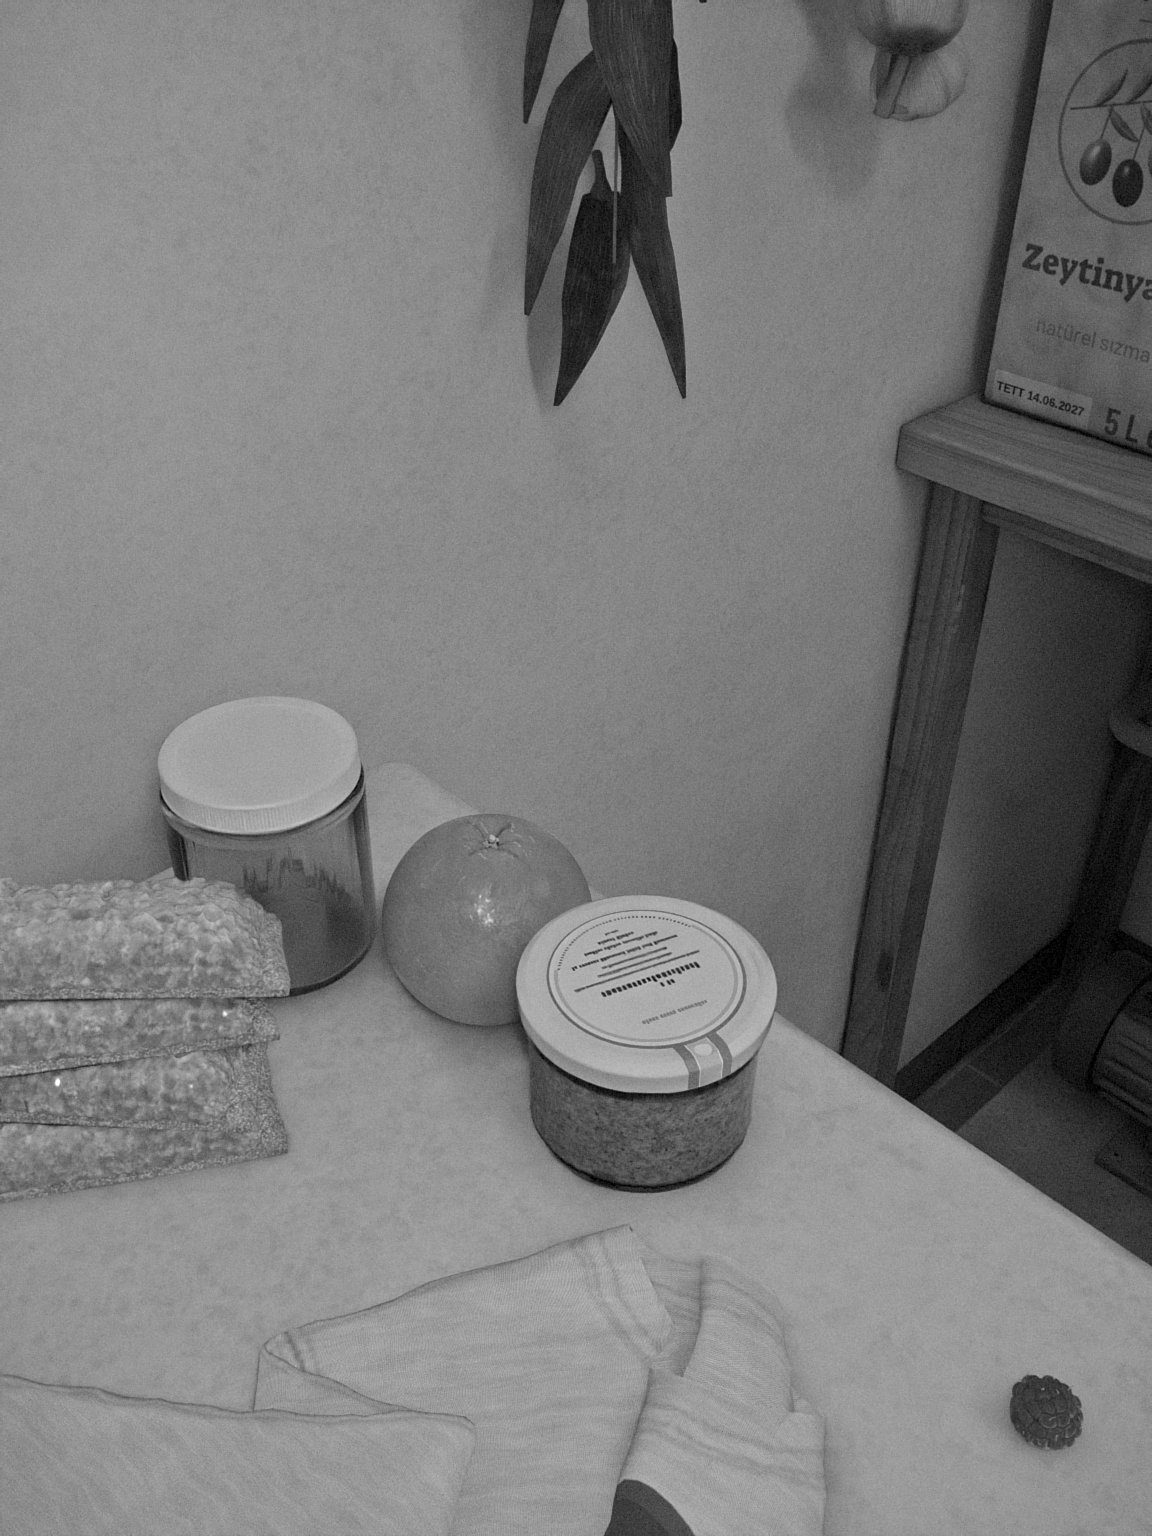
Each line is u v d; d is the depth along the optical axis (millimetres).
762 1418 411
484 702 853
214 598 688
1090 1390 436
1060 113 936
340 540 726
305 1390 428
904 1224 484
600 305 718
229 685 716
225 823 516
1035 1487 412
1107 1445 423
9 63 525
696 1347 429
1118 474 962
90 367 596
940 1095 1648
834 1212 488
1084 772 1581
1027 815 1519
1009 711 1375
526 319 748
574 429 807
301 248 640
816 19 801
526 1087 532
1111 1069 1440
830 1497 410
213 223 606
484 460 770
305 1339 445
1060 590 1339
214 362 635
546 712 896
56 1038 464
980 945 1586
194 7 563
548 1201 491
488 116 679
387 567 755
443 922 511
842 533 1042
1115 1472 416
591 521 850
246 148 602
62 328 581
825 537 1029
